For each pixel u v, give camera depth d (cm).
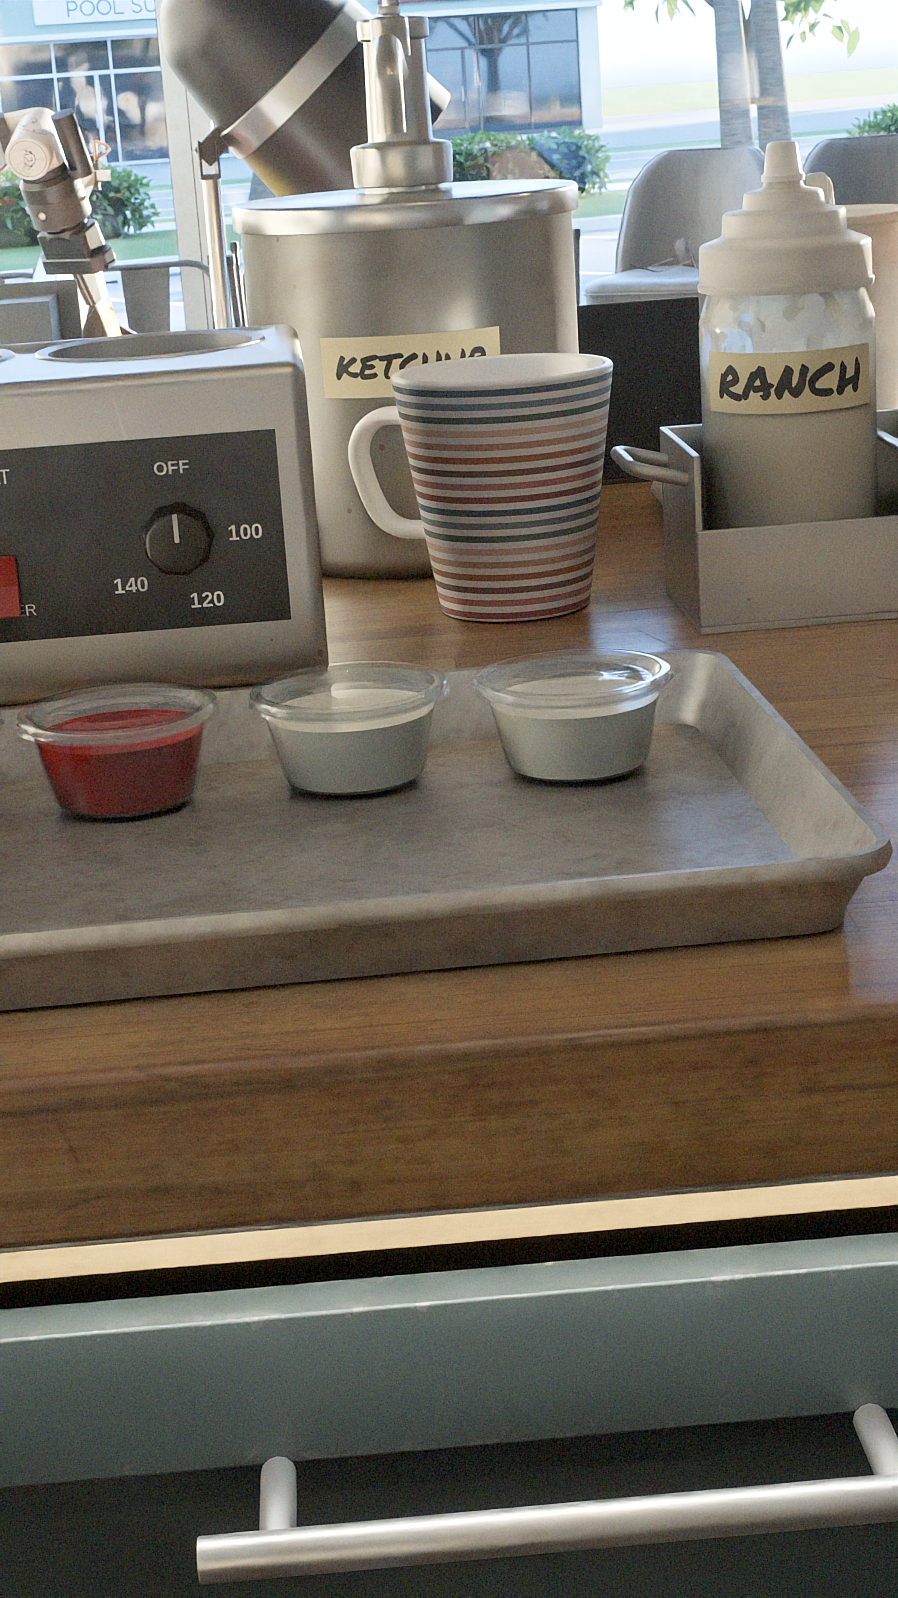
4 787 82.2
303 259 108.5
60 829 77.1
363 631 102.1
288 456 87.2
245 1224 59.4
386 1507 66.4
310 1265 93.5
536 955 63.0
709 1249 65.7
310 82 353.6
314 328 109.2
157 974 62.0
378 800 77.8
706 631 97.3
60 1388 64.0
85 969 61.6
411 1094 58.6
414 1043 58.5
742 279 95.1
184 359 89.5
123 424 86.5
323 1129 58.8
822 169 624.0
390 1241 65.5
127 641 88.7
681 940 63.3
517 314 109.4
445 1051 58.4
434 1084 58.6
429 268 107.2
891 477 104.5
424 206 106.1
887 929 63.8
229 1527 66.3
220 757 83.1
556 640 98.2
